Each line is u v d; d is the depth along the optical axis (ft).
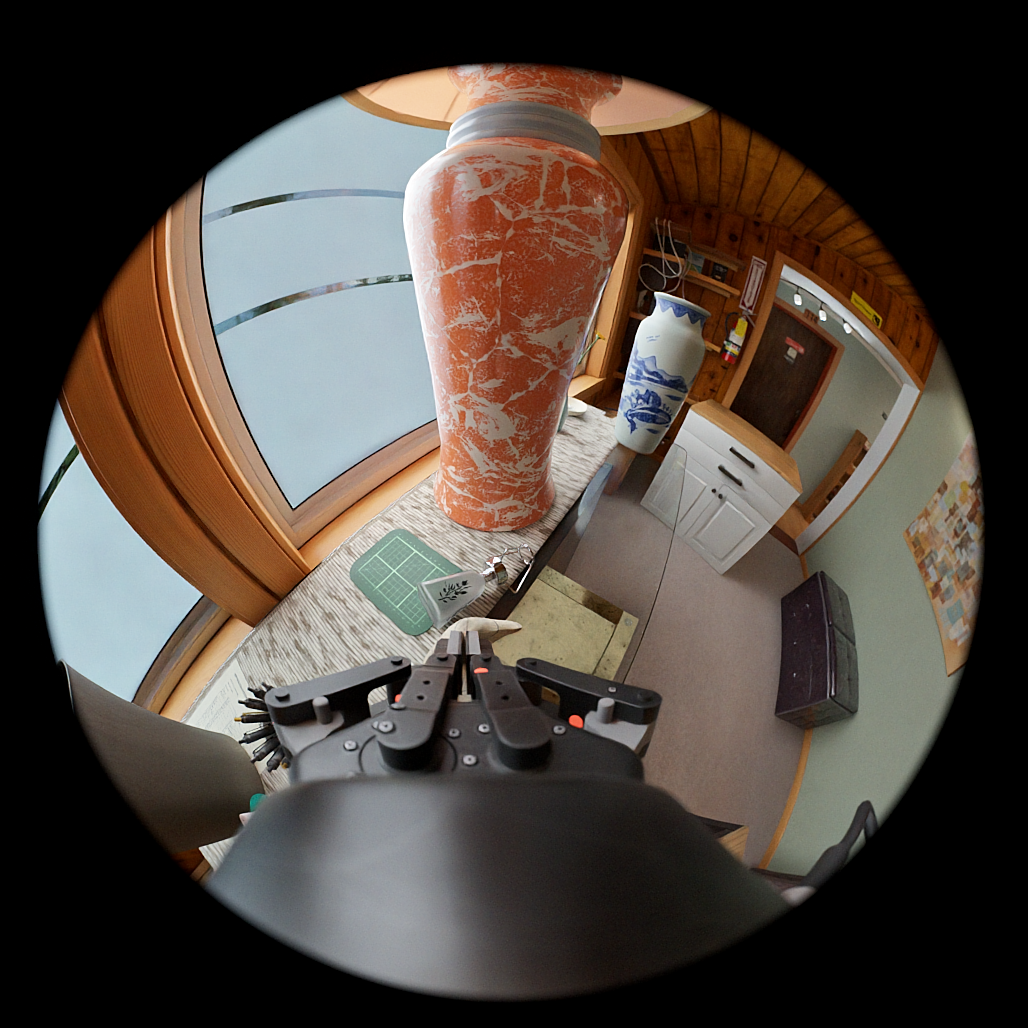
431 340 0.836
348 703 0.208
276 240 0.359
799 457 6.135
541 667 0.312
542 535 1.538
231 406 0.756
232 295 0.400
